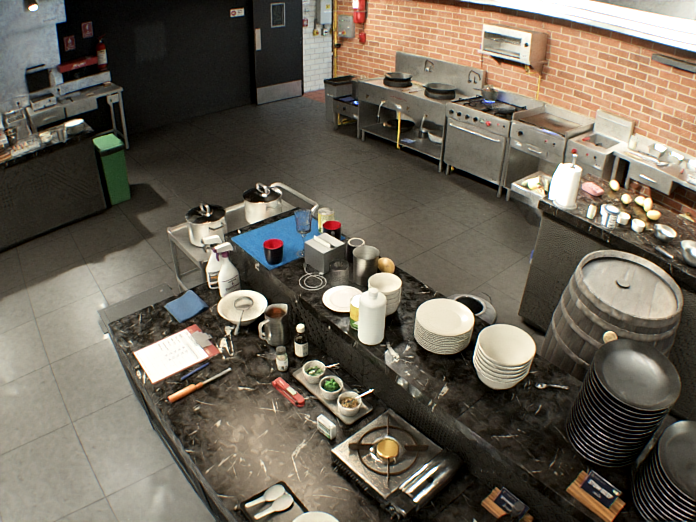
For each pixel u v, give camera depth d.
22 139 4.213
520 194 3.135
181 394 1.740
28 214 4.085
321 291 1.946
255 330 2.081
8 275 3.752
